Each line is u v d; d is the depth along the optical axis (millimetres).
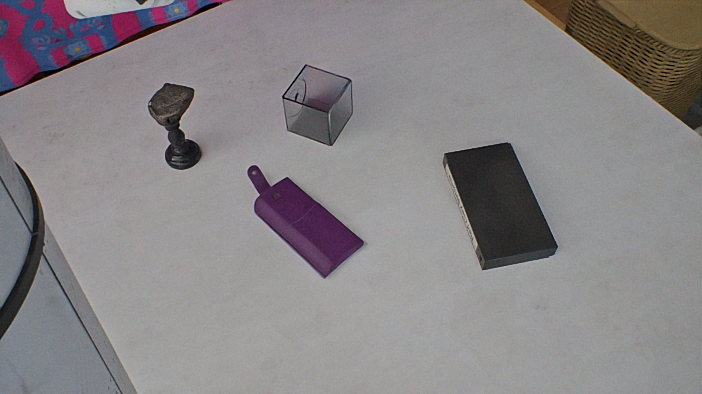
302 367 773
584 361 771
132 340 796
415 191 921
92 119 1012
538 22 1128
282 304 821
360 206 907
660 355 774
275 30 1127
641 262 848
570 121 993
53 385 138
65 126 1005
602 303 815
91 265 859
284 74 1064
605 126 986
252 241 877
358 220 894
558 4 2388
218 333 800
